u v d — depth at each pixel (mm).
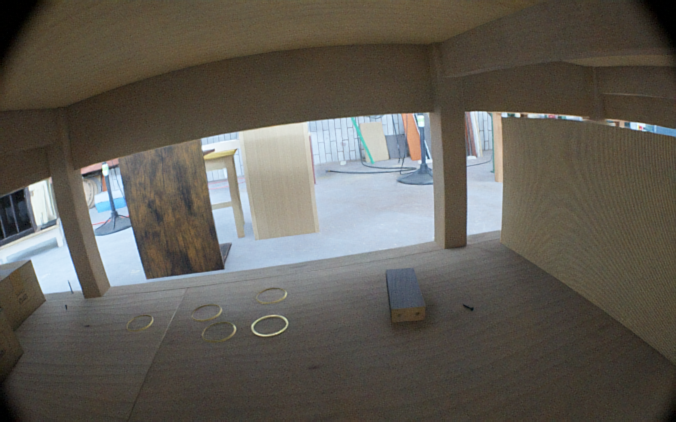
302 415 395
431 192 2104
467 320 558
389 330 563
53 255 1656
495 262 755
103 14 252
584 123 484
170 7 307
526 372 406
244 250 1440
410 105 776
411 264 803
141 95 660
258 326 609
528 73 793
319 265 852
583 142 499
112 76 531
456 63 658
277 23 480
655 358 329
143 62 513
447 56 689
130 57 454
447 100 754
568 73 809
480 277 698
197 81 679
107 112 652
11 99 355
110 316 652
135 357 512
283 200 1509
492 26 492
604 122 796
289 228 1551
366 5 432
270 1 372
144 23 329
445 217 843
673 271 319
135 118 674
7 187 468
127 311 676
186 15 351
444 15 483
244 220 1834
